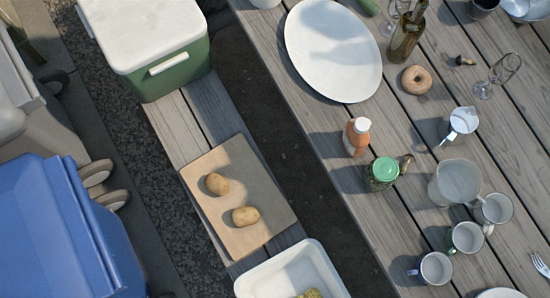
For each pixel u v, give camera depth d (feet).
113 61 5.546
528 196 5.357
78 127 8.030
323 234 7.725
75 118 8.060
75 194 4.993
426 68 5.654
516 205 5.338
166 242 7.691
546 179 5.396
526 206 5.340
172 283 7.535
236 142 6.473
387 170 4.952
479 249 4.987
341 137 5.483
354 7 5.805
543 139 5.489
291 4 5.808
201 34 5.696
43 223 4.834
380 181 4.961
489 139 5.485
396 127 5.508
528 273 5.192
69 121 7.877
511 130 5.507
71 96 8.137
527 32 6.890
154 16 5.660
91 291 4.759
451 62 5.669
